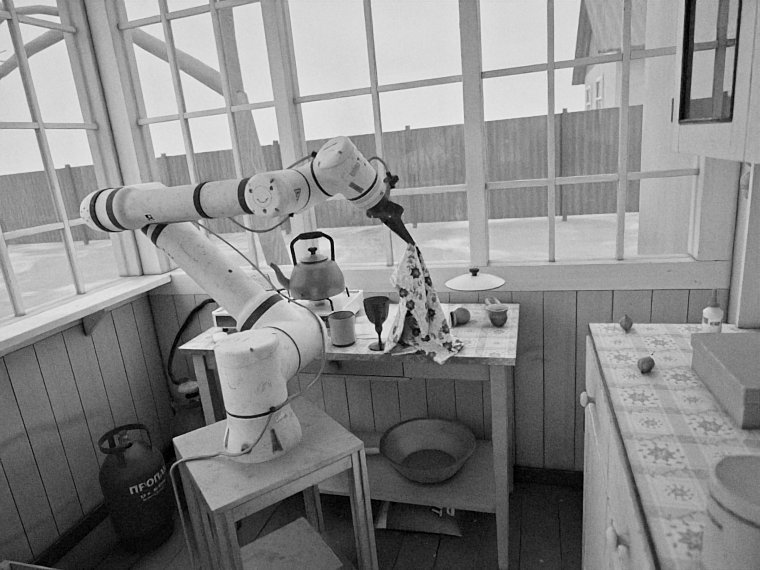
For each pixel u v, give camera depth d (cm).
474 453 189.0
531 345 188.0
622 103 161.4
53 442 186.0
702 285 165.7
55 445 186.8
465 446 184.3
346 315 162.7
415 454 191.6
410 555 173.1
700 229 161.4
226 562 112.2
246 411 122.4
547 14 160.4
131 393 222.8
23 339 160.0
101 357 207.5
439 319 144.6
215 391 179.7
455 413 205.0
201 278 143.0
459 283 167.7
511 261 188.1
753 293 115.5
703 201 158.9
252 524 195.4
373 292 200.2
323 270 172.4
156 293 231.2
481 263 184.7
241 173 207.3
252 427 123.4
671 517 64.0
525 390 193.6
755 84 69.8
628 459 76.3
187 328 231.9
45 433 183.0
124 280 222.7
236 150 204.5
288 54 188.8
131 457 179.8
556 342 185.0
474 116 171.2
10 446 170.6
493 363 140.5
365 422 218.7
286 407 128.8
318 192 122.5
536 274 180.1
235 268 145.1
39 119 186.8
